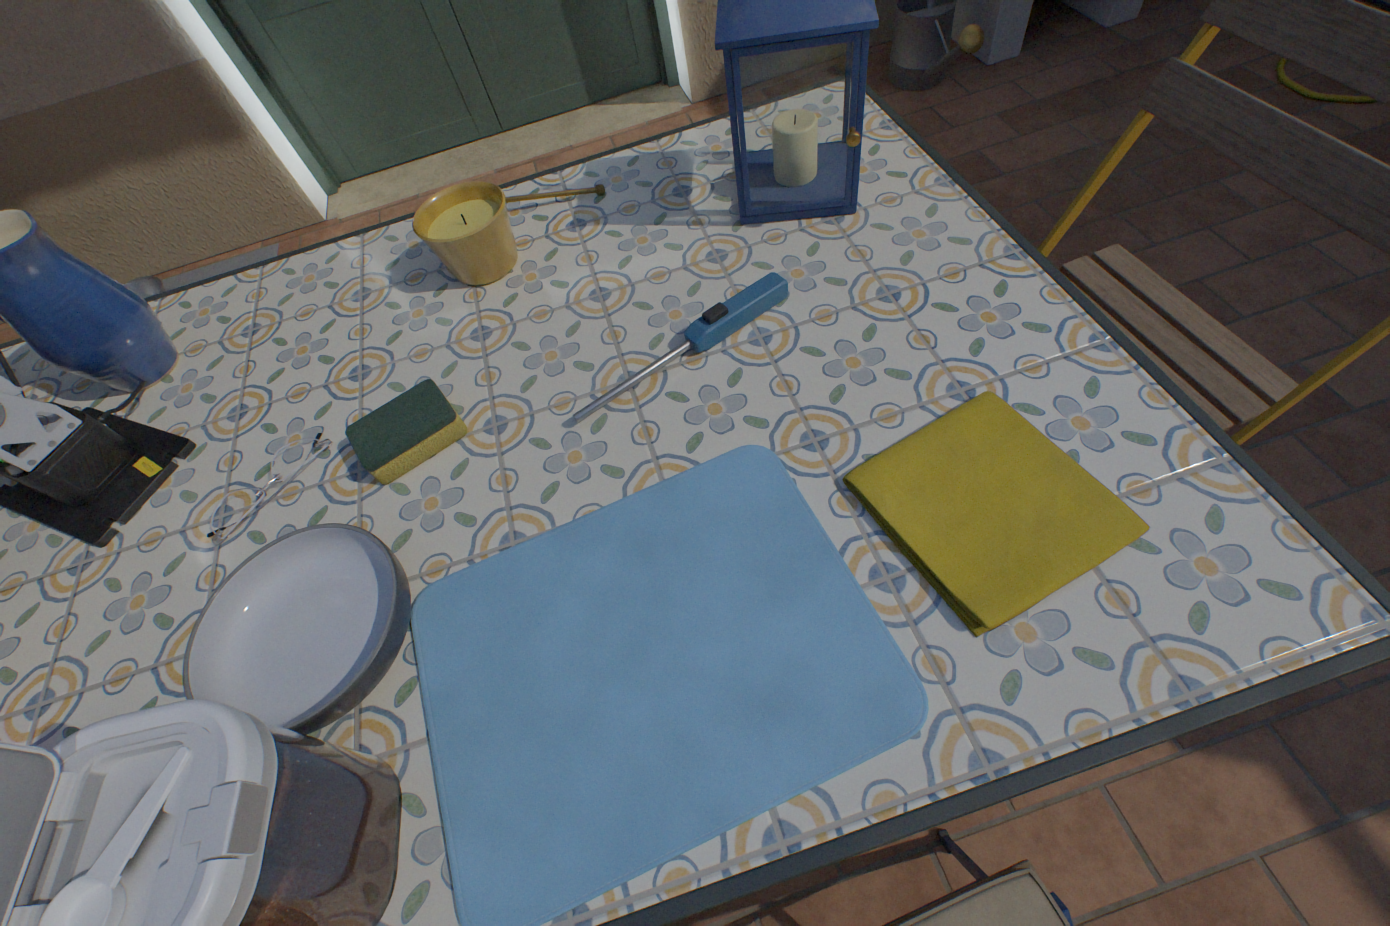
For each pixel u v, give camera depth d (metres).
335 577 0.541
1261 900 0.894
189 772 0.317
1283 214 1.590
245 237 2.245
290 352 0.728
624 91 2.422
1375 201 0.647
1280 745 0.989
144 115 1.889
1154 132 1.839
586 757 0.433
